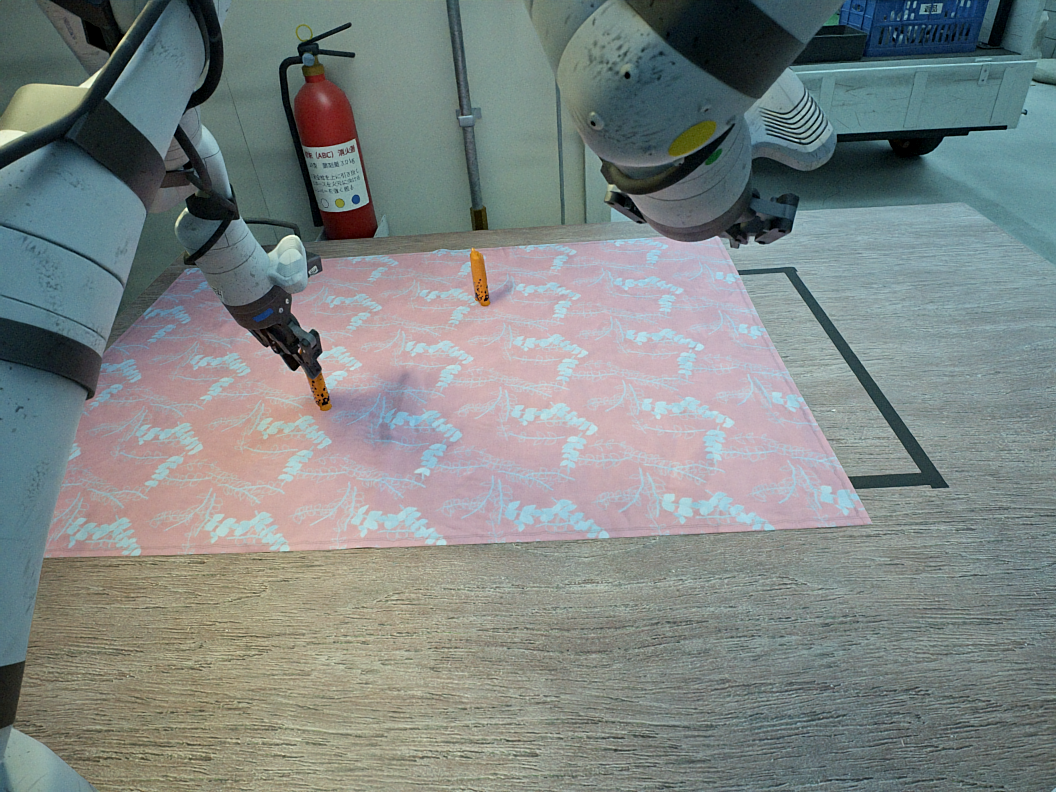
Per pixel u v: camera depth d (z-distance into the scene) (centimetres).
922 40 284.5
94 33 37.6
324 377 100.8
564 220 158.6
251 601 68.0
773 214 42.8
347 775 53.2
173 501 80.9
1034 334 97.1
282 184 159.9
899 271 115.6
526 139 154.1
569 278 121.6
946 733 52.3
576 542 71.5
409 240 141.5
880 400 87.2
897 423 83.2
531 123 151.8
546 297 116.4
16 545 27.2
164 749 55.8
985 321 100.8
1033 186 319.5
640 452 82.3
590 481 78.8
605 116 20.7
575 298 115.4
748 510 73.3
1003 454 77.4
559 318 110.2
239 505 79.5
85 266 29.3
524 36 140.5
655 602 64.7
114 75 29.2
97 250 29.8
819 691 56.1
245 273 72.0
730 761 52.1
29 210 27.4
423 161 156.9
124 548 75.0
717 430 84.6
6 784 31.0
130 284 176.0
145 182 32.5
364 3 136.2
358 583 69.0
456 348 104.9
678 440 83.6
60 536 77.2
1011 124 290.0
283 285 73.6
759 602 63.8
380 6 136.6
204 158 62.6
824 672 57.5
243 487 82.1
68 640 65.3
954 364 92.4
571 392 93.4
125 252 31.8
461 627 63.9
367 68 144.0
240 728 57.0
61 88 28.9
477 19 138.4
